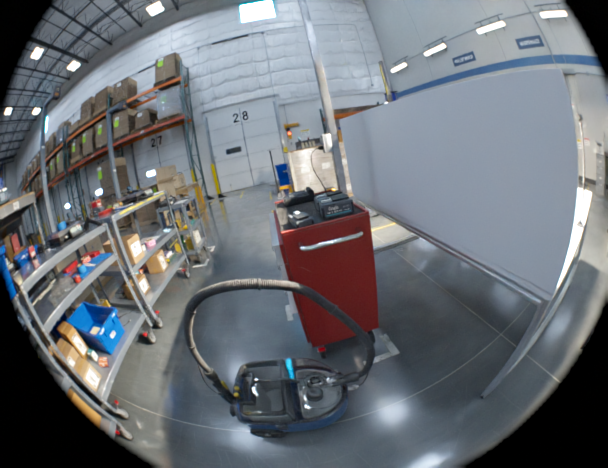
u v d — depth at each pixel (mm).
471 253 776
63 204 7710
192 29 8087
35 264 385
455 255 900
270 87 9251
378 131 1390
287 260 1212
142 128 7196
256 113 9310
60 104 6590
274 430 595
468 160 724
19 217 563
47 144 5763
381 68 3174
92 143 6788
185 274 2613
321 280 1157
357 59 9563
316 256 1133
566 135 252
